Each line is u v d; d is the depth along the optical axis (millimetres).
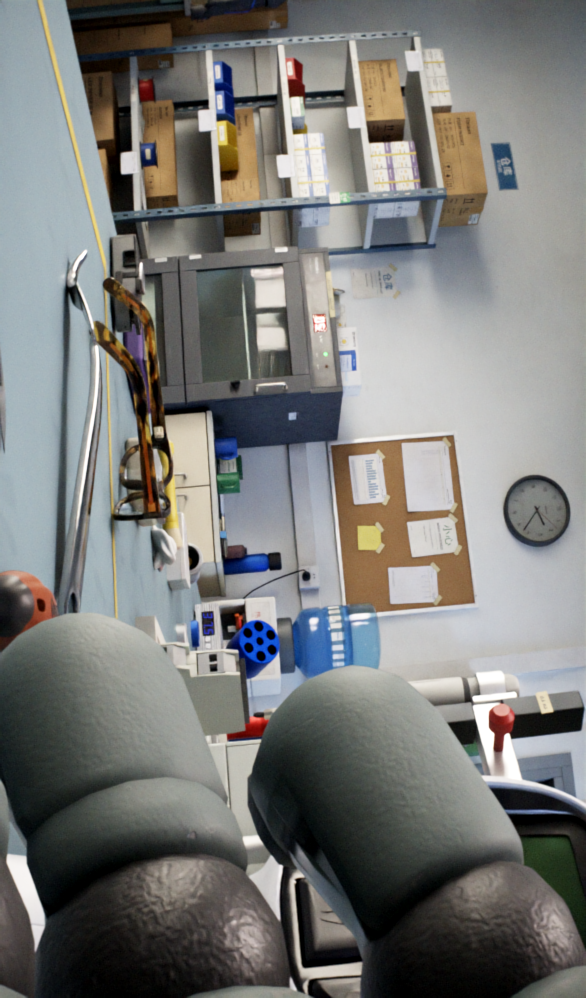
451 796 70
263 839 80
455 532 5094
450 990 62
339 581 5041
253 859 1030
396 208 5322
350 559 5058
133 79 5265
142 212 5044
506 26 5949
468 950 63
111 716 65
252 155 5472
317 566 4998
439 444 5218
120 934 56
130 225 5567
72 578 572
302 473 5162
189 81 5825
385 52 5886
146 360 994
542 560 5071
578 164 5688
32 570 511
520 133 5740
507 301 5451
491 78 5842
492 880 66
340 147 5704
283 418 4923
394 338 5389
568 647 4954
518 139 5729
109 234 943
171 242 5538
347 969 140
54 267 635
